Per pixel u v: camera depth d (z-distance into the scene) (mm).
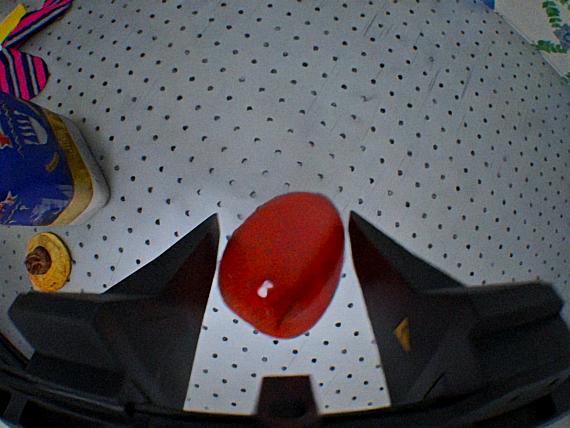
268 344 326
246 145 323
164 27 317
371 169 328
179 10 317
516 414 51
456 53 330
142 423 53
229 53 321
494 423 50
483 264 335
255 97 322
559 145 339
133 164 318
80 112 315
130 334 61
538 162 337
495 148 334
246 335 325
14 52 301
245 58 321
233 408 326
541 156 337
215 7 319
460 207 332
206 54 320
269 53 322
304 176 325
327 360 329
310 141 327
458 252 333
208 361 324
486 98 332
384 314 92
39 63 308
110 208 318
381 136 328
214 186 322
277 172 324
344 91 326
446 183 331
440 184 331
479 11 332
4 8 304
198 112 320
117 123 317
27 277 314
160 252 321
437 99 330
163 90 328
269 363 326
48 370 53
